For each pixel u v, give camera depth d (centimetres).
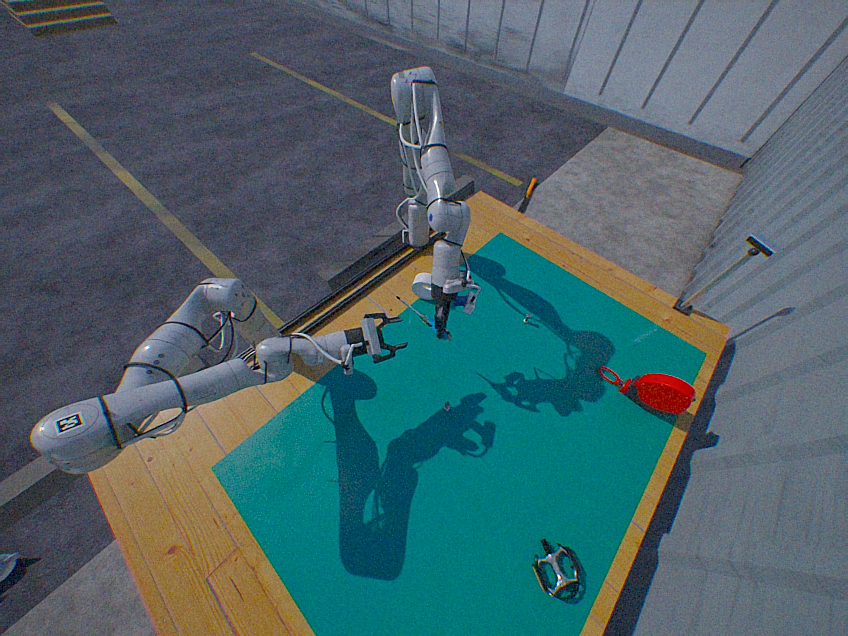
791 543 61.0
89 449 47.2
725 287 168.9
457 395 101.2
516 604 73.1
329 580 74.2
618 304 125.2
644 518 83.9
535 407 99.9
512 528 81.4
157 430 54.8
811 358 83.7
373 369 105.2
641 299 127.2
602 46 388.3
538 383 104.6
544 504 84.8
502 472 88.8
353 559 76.6
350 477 86.7
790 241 138.6
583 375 106.9
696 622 66.9
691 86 358.9
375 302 121.2
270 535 78.7
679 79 361.8
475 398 100.8
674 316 122.9
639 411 100.5
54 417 46.5
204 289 77.8
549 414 98.8
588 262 138.2
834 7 272.3
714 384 121.2
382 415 96.6
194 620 69.7
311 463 88.3
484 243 142.6
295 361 105.9
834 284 94.9
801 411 78.8
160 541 77.3
